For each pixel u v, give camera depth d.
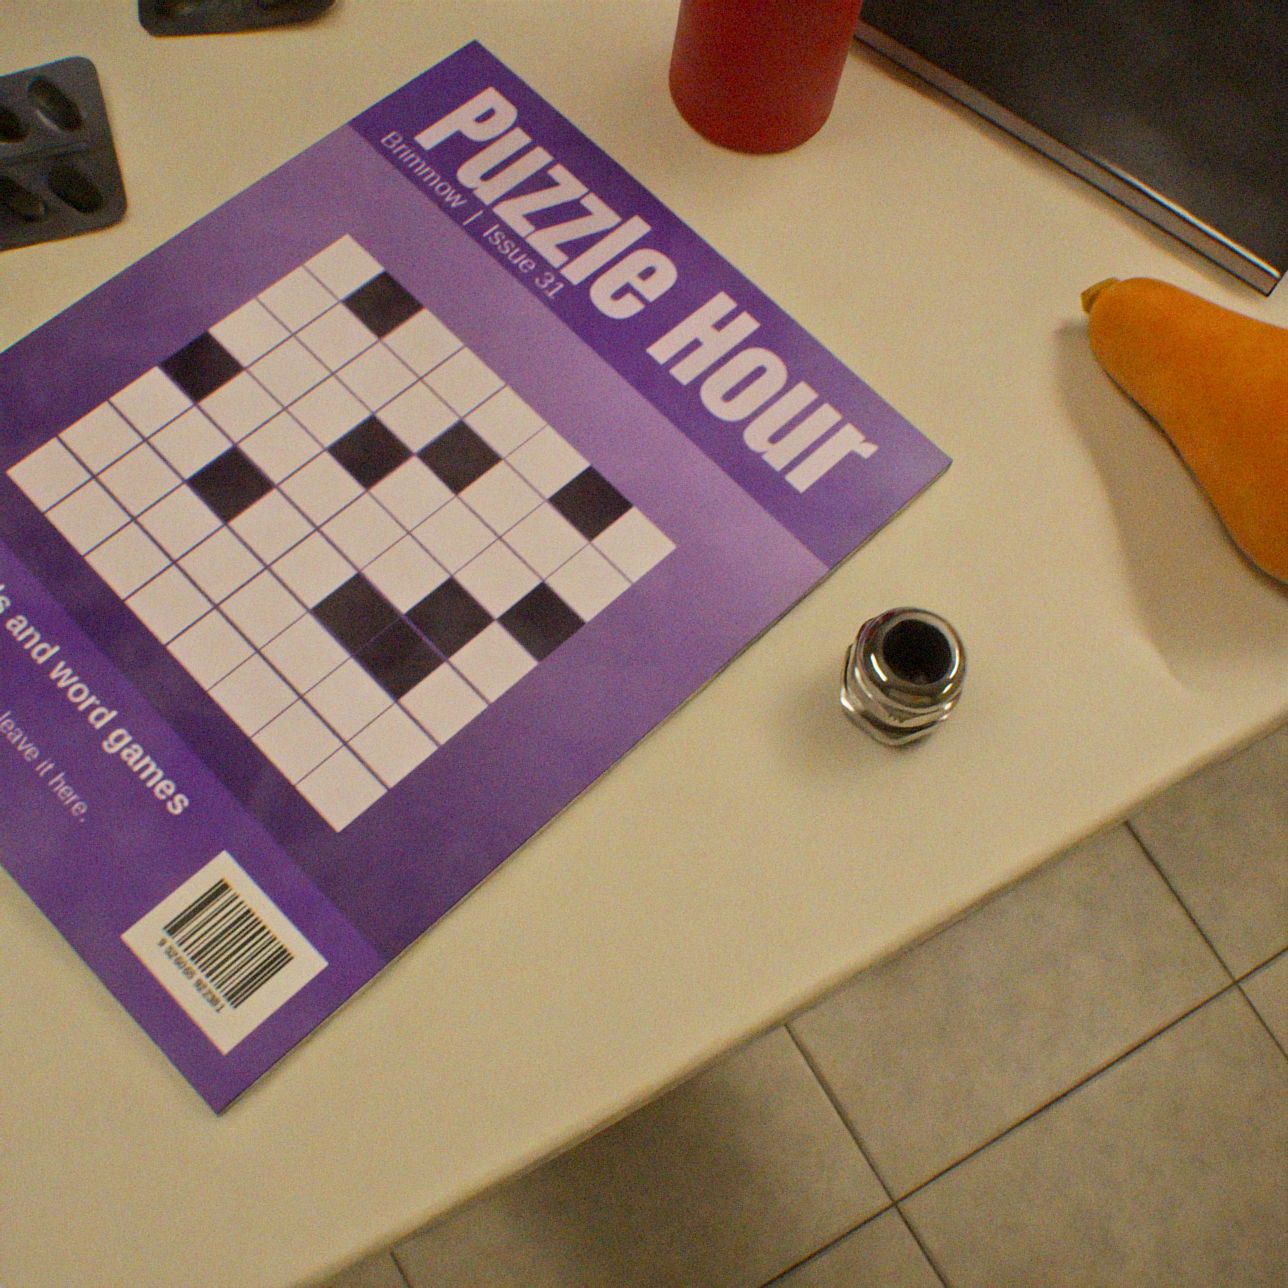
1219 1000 1.227
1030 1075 1.190
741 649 0.472
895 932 0.450
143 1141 0.408
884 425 0.505
